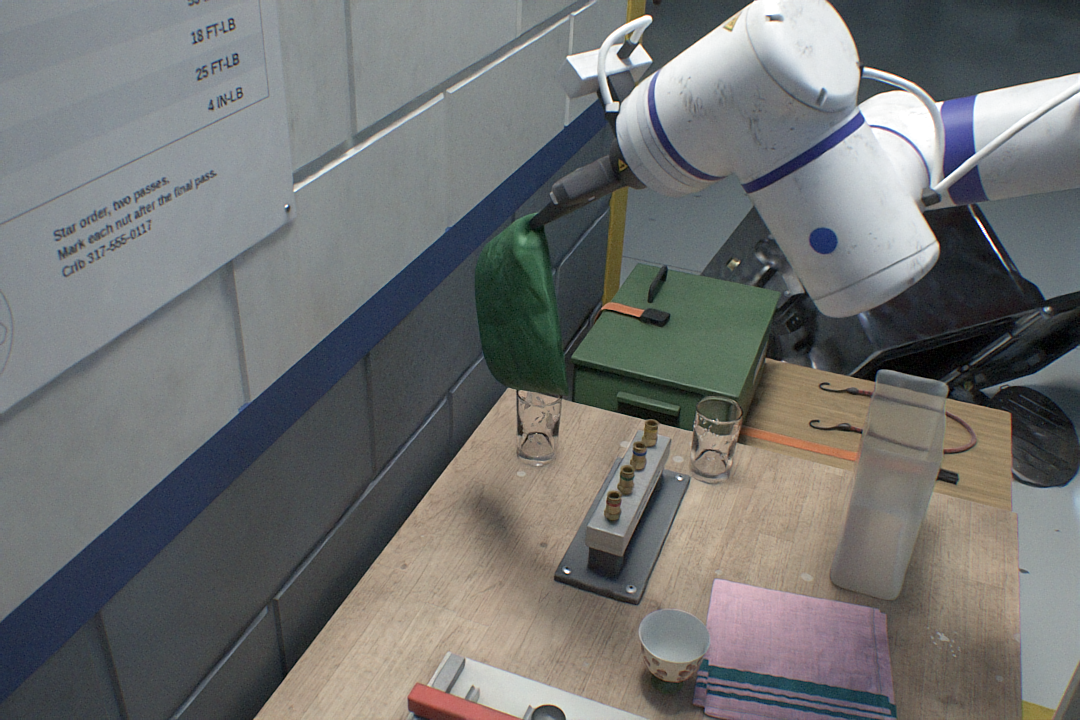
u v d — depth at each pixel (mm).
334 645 1057
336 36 881
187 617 868
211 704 938
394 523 1250
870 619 1109
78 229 647
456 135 1163
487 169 1274
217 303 807
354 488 1121
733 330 1682
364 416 1103
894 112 835
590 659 1056
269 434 926
